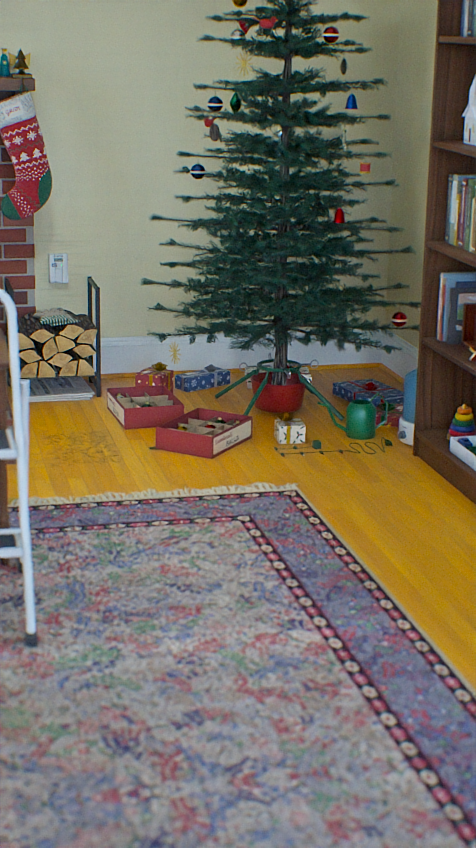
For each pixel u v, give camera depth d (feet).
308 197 17.394
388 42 20.166
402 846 9.006
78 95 19.359
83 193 19.750
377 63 20.214
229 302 18.469
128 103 19.548
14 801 9.438
